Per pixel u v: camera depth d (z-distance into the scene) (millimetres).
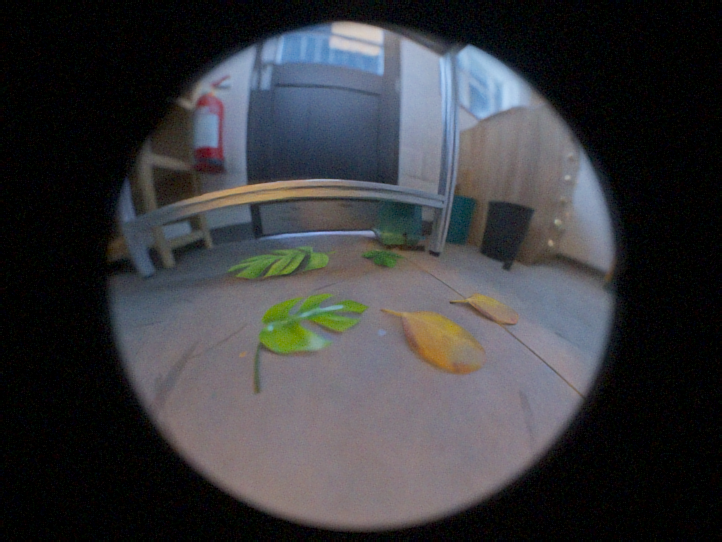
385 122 577
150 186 183
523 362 103
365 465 51
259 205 629
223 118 299
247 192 253
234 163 477
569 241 751
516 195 476
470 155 662
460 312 202
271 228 705
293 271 324
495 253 507
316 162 620
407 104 531
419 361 131
